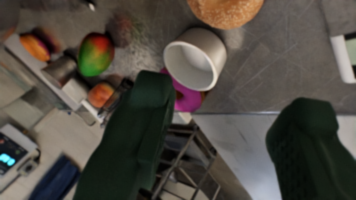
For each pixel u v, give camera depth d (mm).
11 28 525
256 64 282
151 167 69
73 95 738
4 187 1779
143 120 78
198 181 3063
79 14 436
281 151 90
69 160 2023
